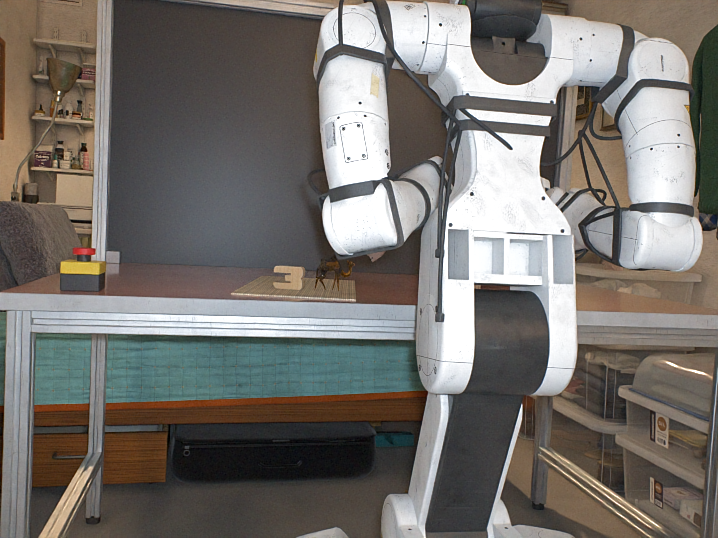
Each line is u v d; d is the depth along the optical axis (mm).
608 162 3195
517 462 2829
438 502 1108
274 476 2453
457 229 969
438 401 1053
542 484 2354
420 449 1144
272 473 2449
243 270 2025
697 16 2664
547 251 971
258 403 2329
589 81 1058
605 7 3275
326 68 927
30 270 2311
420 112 2219
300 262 2180
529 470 2741
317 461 2484
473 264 949
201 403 2286
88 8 4584
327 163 900
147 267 1940
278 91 2127
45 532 1531
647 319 1441
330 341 2403
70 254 2579
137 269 1851
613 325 1427
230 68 2094
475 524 1143
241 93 2106
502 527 1151
